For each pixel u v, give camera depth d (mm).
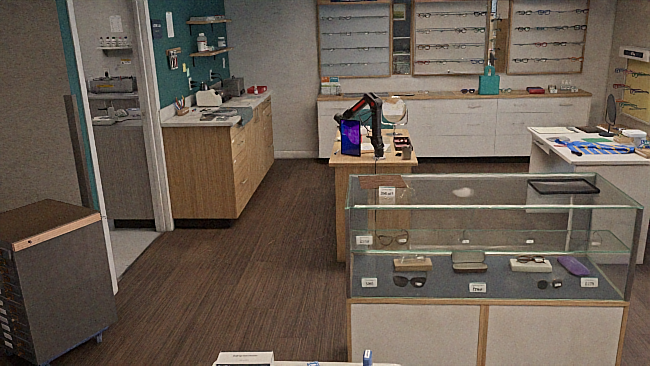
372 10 6274
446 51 6349
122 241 4489
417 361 2516
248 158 5060
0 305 2740
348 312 2462
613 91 6176
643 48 5390
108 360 2936
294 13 6371
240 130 4757
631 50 5470
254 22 6435
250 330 3175
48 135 3218
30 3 2997
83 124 3267
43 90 3138
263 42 6496
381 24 6313
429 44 6340
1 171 3309
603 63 6283
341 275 3803
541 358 2463
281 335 3117
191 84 5211
